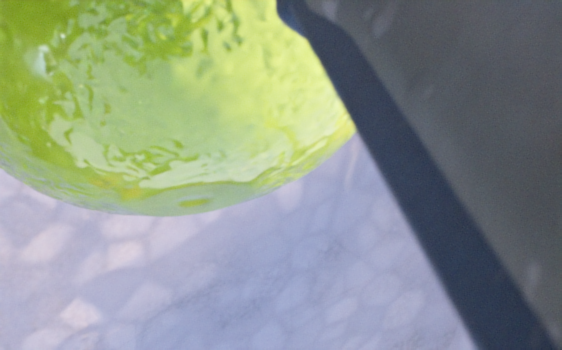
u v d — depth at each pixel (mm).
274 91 132
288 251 259
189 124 132
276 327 276
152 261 240
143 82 128
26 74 131
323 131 141
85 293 237
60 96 131
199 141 134
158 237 236
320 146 144
